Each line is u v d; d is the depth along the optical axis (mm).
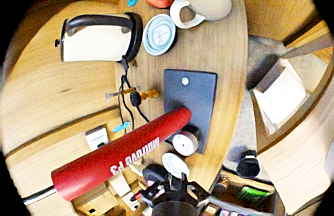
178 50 210
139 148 125
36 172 129
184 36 191
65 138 273
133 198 566
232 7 115
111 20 140
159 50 223
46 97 207
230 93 174
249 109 878
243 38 129
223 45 154
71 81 290
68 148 309
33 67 125
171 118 181
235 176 1015
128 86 342
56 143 257
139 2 224
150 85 291
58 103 258
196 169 277
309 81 376
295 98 412
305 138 84
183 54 206
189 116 216
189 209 109
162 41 216
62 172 55
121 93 274
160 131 155
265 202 743
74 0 142
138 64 299
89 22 112
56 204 168
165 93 250
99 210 275
